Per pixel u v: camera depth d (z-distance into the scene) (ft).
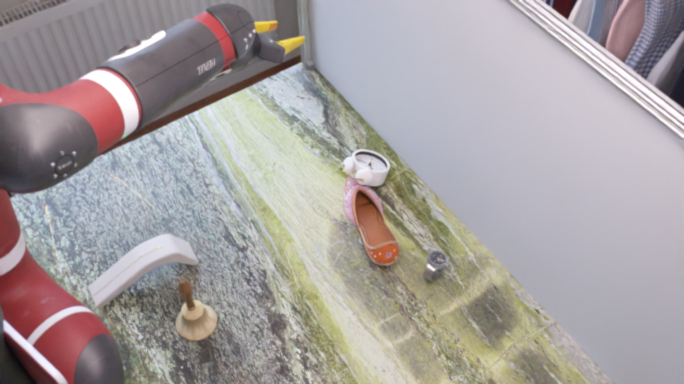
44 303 3.835
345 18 5.902
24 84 8.015
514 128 4.665
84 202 5.977
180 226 5.821
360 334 5.249
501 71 4.517
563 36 3.833
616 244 4.332
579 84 3.996
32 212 5.930
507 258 5.449
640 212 4.041
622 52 4.254
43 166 2.890
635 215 4.085
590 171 4.238
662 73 3.964
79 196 6.013
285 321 5.321
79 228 5.830
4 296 3.820
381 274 5.530
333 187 6.011
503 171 4.984
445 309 5.349
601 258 4.510
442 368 5.088
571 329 5.149
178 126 6.432
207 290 5.482
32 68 7.943
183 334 5.250
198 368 5.126
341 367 5.108
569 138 4.263
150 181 6.087
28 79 8.007
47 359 3.677
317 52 6.633
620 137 3.914
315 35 6.510
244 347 5.210
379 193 5.966
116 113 3.148
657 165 3.781
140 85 3.251
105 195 6.014
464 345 5.183
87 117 3.036
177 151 6.268
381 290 5.451
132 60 3.306
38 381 3.219
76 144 2.977
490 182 5.181
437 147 5.586
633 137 3.835
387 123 6.102
